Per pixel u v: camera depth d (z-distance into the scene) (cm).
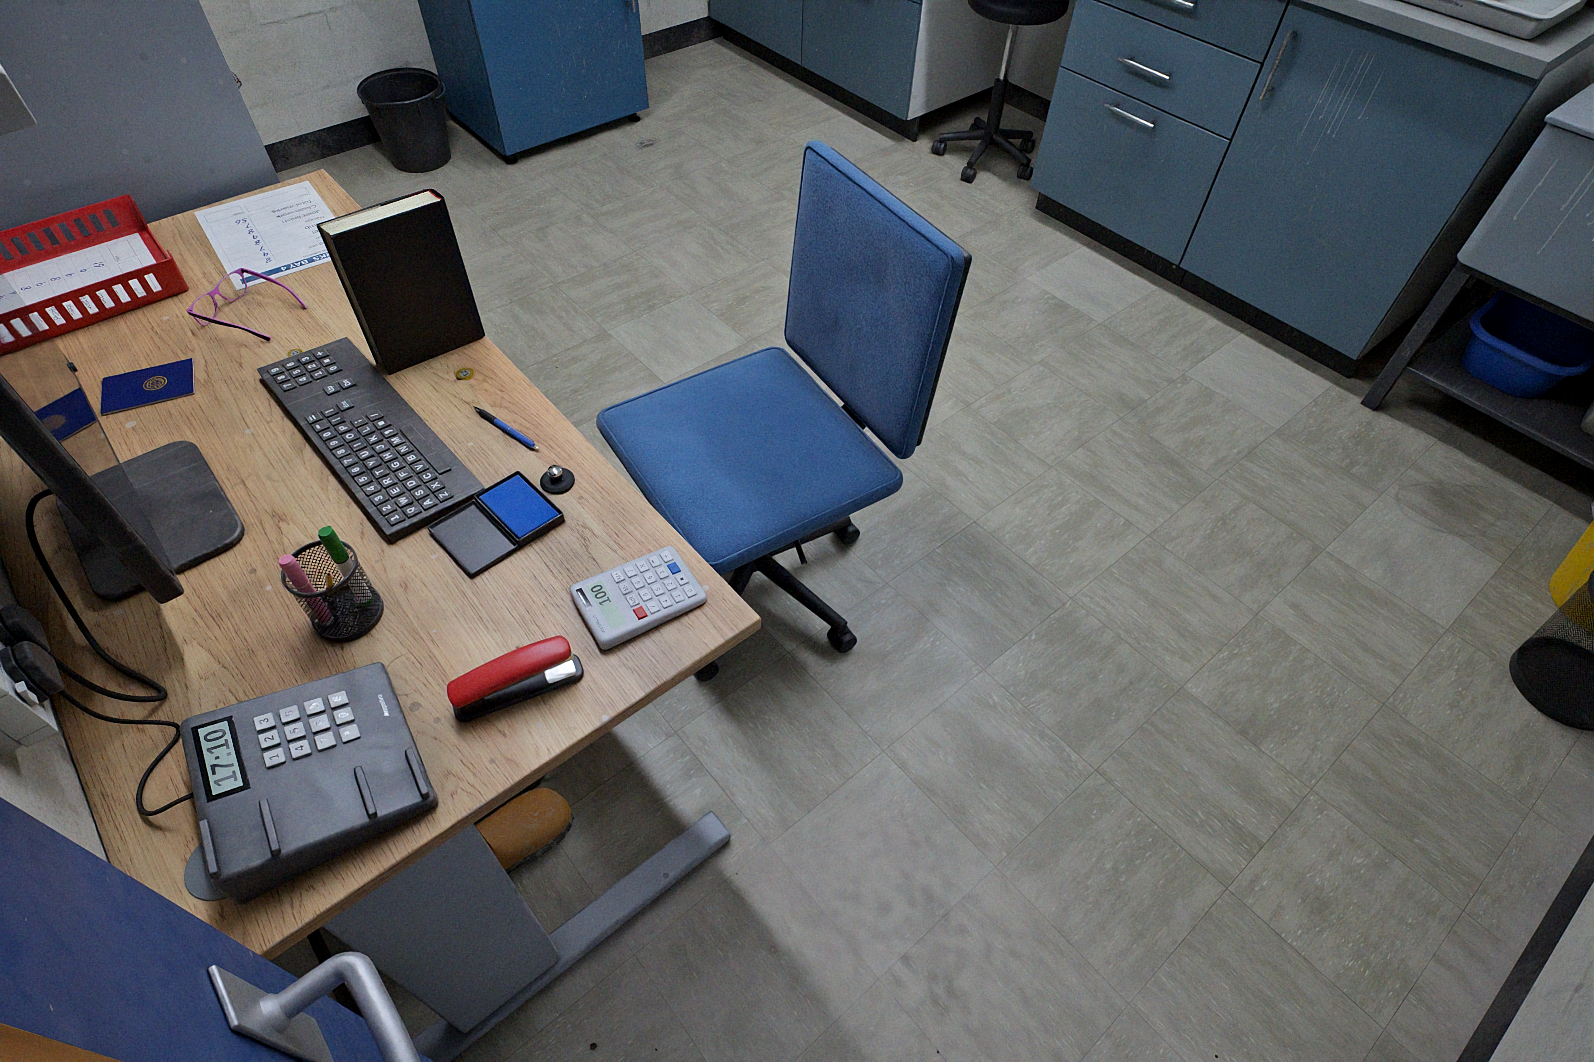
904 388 153.8
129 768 95.5
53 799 86.4
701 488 159.6
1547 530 219.9
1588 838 169.6
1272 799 173.2
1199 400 248.1
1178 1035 146.5
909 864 163.5
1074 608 201.4
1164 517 219.8
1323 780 176.0
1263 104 230.7
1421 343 228.9
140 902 48.2
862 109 352.7
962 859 164.3
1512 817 172.0
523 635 107.4
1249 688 189.1
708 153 331.1
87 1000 37.4
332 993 138.0
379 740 95.4
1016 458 231.8
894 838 166.5
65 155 151.7
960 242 296.5
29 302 145.9
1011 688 187.7
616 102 330.9
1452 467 233.4
